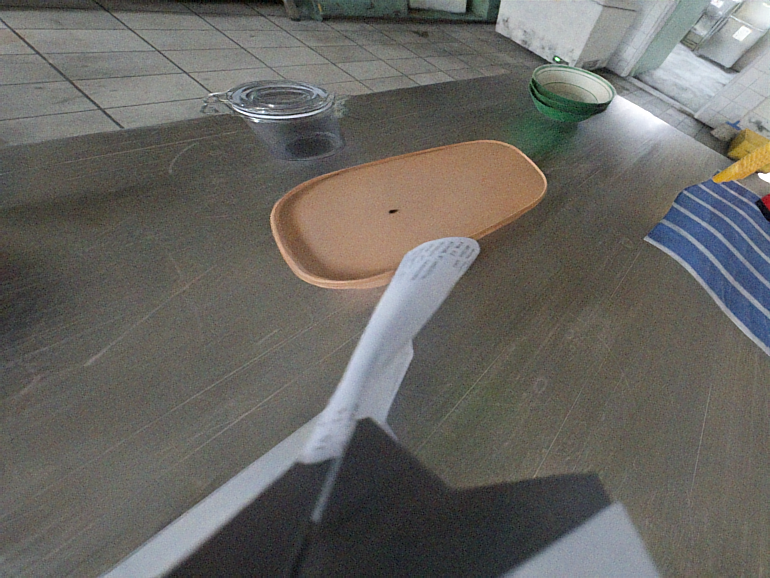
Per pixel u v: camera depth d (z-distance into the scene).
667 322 0.264
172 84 0.933
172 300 0.161
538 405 0.185
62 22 0.957
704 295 0.304
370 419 0.064
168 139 0.225
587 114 0.445
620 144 0.484
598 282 0.269
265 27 1.327
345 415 0.058
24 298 0.143
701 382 0.234
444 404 0.170
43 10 0.965
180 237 0.183
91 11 1.034
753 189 0.540
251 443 0.136
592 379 0.207
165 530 0.108
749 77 2.184
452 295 0.215
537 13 2.033
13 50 0.829
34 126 0.708
